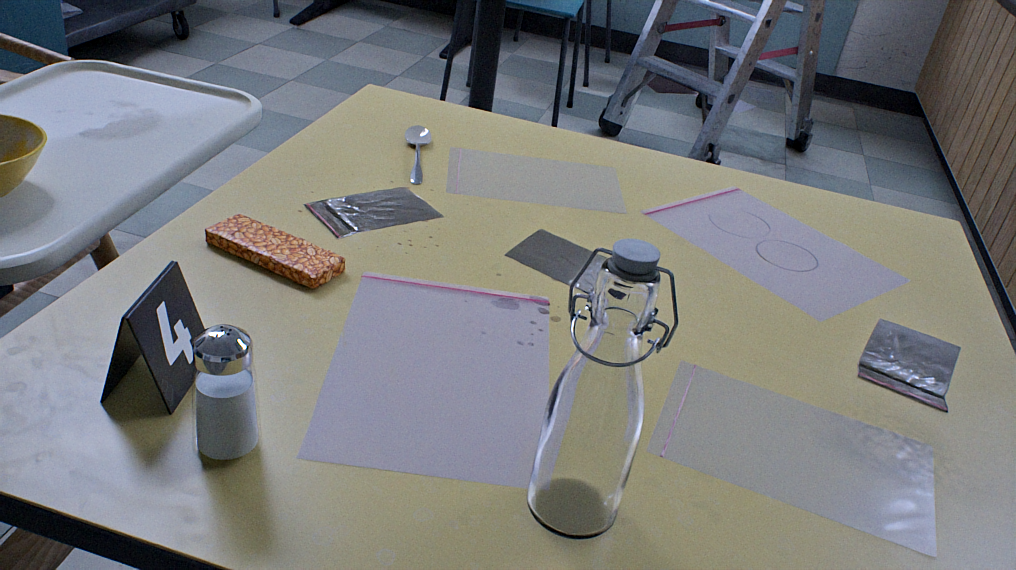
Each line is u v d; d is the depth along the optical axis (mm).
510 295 729
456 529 503
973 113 2893
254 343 625
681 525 531
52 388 557
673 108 3524
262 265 708
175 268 569
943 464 617
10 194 749
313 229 778
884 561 529
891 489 586
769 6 2722
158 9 3162
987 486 603
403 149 956
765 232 904
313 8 3877
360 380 607
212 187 2396
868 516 561
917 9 3698
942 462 619
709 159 2883
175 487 501
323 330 650
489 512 518
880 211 995
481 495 529
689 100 3642
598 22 4077
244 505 497
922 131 3724
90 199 761
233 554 467
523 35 4135
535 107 3308
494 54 2563
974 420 668
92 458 511
